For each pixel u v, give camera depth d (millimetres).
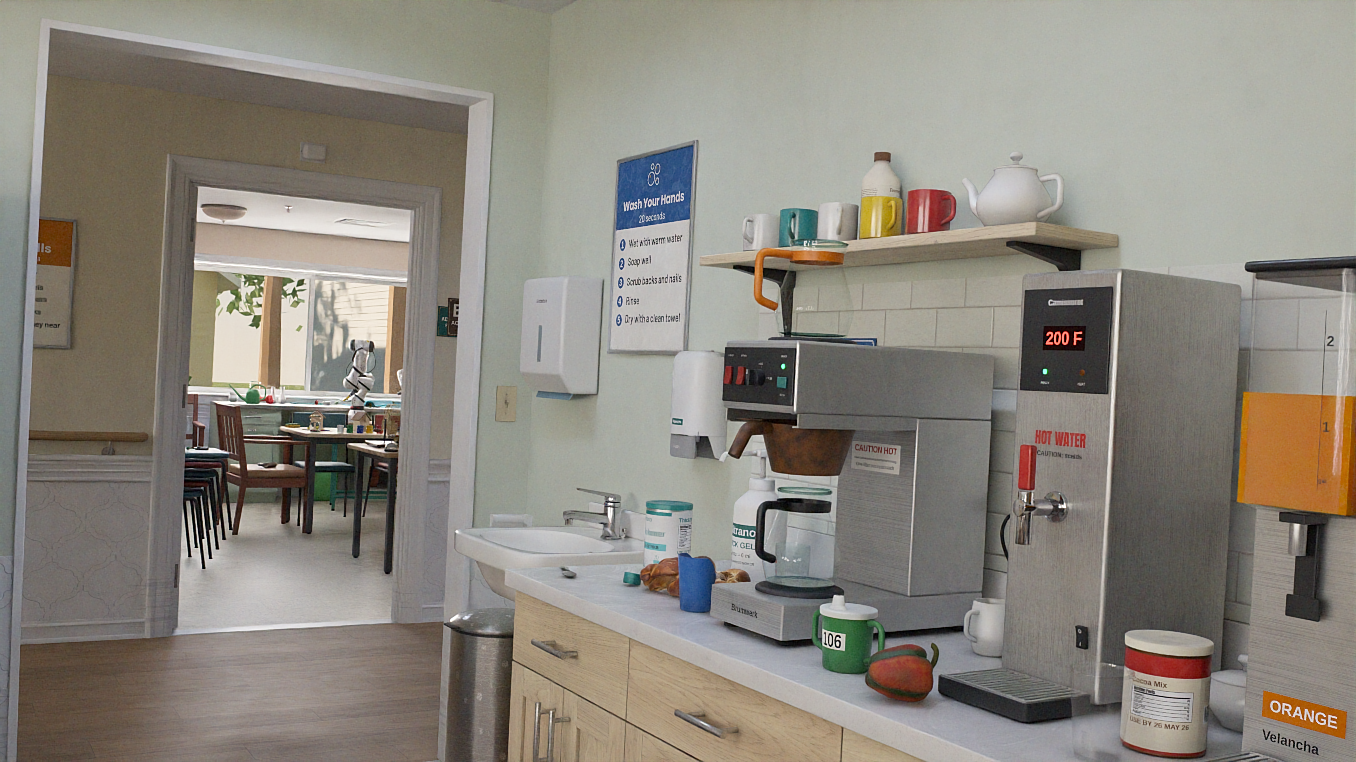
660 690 2127
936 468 2143
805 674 1818
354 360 10731
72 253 5319
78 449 5363
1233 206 1898
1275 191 1838
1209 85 1941
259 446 10779
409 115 5814
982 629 1994
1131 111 2068
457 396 4025
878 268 2606
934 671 1877
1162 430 1706
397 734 4294
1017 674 1760
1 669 3264
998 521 2279
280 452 11341
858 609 1848
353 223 10452
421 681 5034
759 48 3013
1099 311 1677
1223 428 1777
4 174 3236
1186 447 1735
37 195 3265
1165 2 2017
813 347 1997
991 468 2299
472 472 3931
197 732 4182
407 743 4198
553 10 3998
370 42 3733
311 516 9086
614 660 2269
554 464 3883
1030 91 2262
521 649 2613
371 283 11970
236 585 6904
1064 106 2193
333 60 3677
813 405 2001
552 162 3985
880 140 2616
